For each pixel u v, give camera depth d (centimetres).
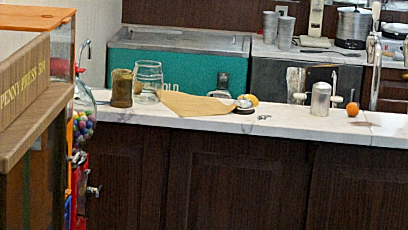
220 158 297.8
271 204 298.0
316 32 471.4
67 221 237.8
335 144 286.4
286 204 296.3
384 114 284.2
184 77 460.5
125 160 305.6
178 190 304.1
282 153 291.4
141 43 463.4
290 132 267.7
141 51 461.9
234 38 469.8
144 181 306.1
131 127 301.4
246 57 449.5
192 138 297.4
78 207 257.5
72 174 251.4
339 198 291.5
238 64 451.6
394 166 283.4
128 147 304.7
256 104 287.0
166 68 461.4
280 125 268.4
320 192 292.2
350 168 288.1
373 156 284.2
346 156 286.4
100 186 260.2
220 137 295.0
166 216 308.1
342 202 291.5
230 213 302.2
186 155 299.7
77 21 387.2
